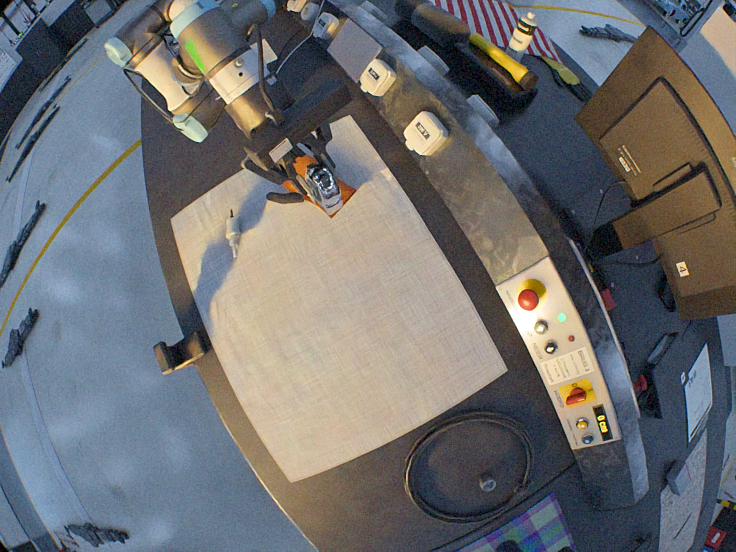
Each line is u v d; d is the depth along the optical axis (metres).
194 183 0.600
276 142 0.253
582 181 0.607
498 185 0.497
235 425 0.510
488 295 0.558
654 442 0.483
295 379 0.528
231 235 0.549
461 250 0.573
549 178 0.605
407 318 0.549
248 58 0.239
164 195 0.596
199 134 0.456
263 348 0.538
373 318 0.549
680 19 2.978
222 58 0.221
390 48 0.548
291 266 0.565
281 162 0.345
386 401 0.523
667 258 0.401
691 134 0.229
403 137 0.606
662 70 0.221
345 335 0.544
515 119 0.634
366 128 0.621
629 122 0.348
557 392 0.500
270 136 0.250
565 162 0.615
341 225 0.579
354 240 0.574
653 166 0.347
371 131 0.619
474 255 0.571
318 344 0.540
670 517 0.401
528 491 0.482
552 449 0.500
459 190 0.556
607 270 0.556
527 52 0.690
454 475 0.495
